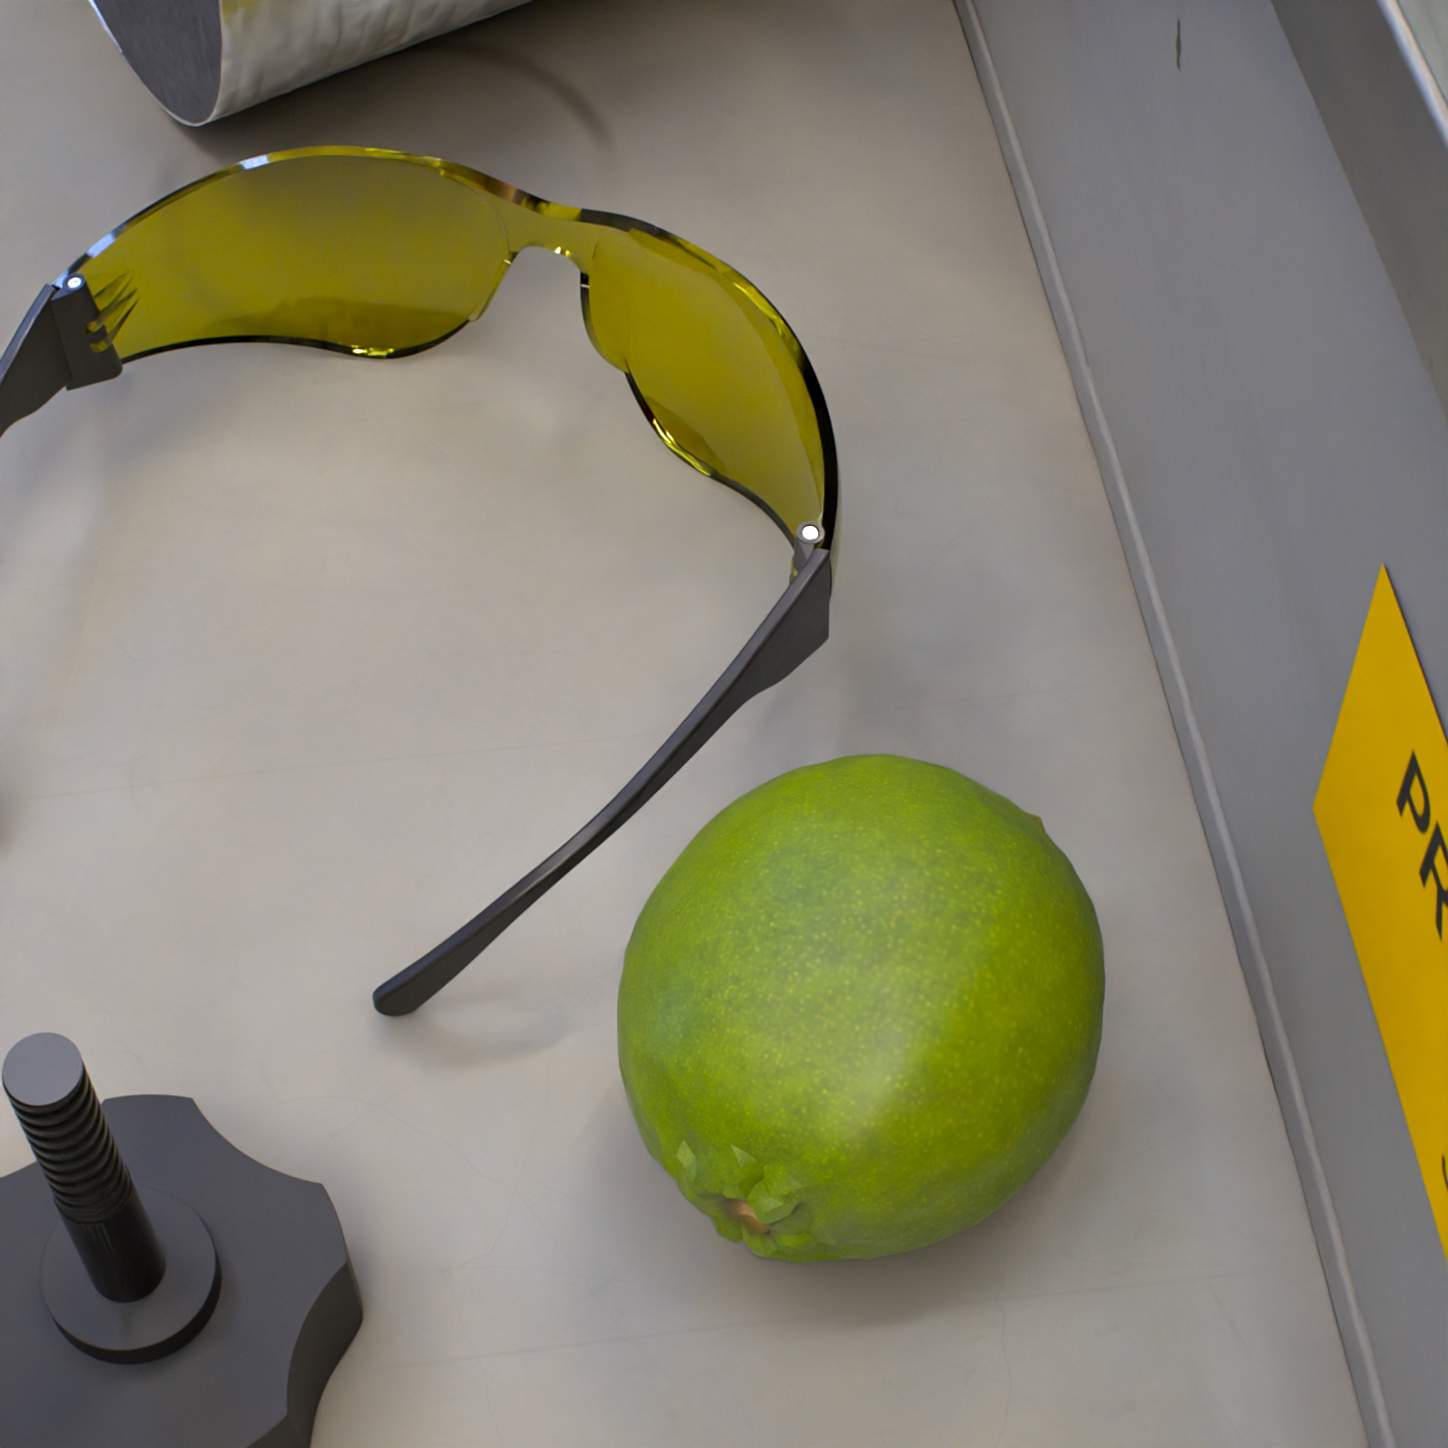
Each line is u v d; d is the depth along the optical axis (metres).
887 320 0.485
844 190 0.505
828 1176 0.339
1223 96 0.357
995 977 0.340
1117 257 0.429
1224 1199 0.383
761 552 0.454
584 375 0.478
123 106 0.523
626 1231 0.382
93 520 0.460
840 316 0.486
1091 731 0.432
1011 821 0.358
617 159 0.511
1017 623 0.445
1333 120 0.304
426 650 0.443
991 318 0.485
